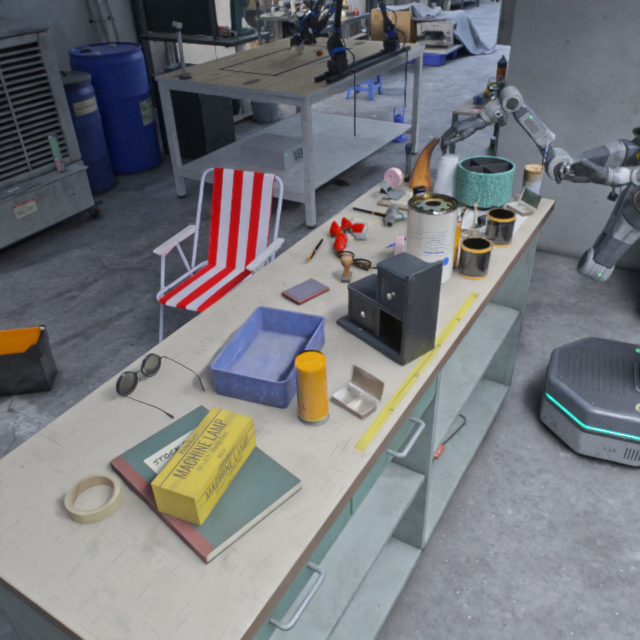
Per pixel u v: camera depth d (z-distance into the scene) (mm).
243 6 5861
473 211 2058
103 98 4710
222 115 5249
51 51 3781
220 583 942
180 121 5194
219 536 988
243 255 2887
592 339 2522
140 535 1021
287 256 1834
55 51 5723
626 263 3484
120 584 947
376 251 1841
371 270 1745
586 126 3241
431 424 1615
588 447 2259
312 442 1186
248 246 2869
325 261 1799
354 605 1764
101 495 1095
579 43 3070
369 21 10097
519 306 2333
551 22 3090
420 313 1323
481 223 1933
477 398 2488
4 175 3747
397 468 1752
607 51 3023
